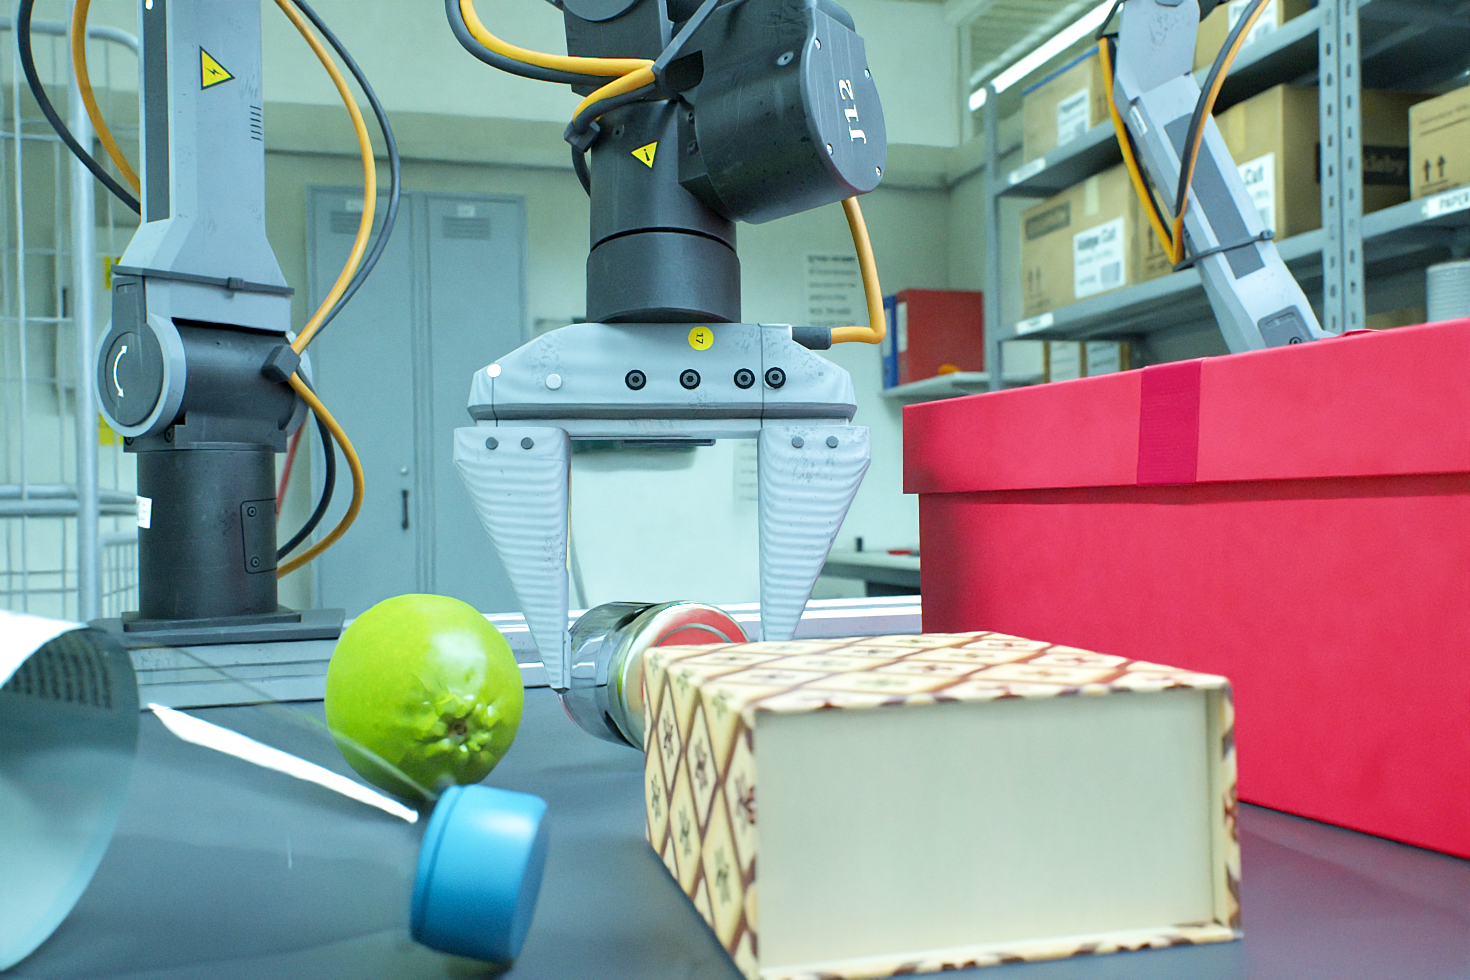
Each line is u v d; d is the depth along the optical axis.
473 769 0.377
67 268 3.675
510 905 0.235
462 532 3.618
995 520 0.472
